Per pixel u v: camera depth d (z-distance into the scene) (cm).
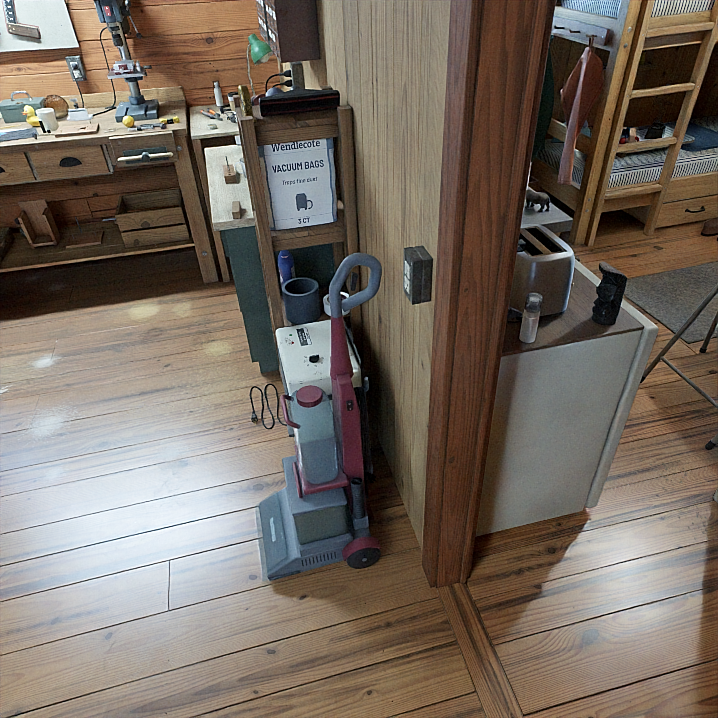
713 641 165.3
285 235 194.3
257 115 180.2
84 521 207.3
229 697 158.3
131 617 177.8
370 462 177.9
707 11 293.9
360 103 162.3
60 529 205.1
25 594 185.9
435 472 148.5
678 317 291.9
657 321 290.9
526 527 197.1
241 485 217.1
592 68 314.1
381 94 140.6
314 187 190.2
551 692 156.0
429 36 104.4
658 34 289.1
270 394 258.6
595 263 341.0
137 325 308.6
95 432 243.9
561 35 337.9
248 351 285.6
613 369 156.5
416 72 114.2
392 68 128.6
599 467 185.0
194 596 182.2
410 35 113.9
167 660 167.0
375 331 200.0
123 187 355.2
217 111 325.0
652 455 220.6
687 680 157.5
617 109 310.6
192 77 328.7
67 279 352.9
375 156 156.8
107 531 203.4
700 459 218.2
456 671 161.0
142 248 325.3
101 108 322.9
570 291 164.3
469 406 133.1
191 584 185.5
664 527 195.2
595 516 199.6
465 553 170.1
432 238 122.4
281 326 211.5
